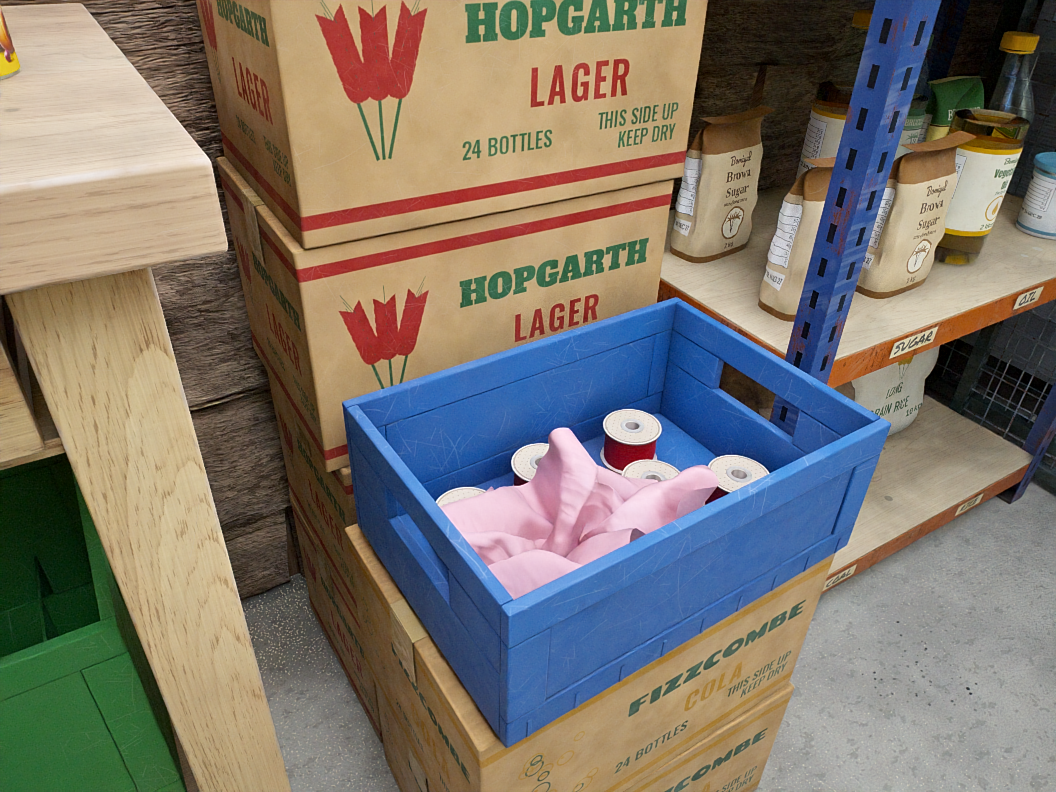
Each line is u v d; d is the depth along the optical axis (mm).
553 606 518
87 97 449
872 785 1026
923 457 1449
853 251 790
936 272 1090
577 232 793
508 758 619
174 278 930
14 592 848
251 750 663
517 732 576
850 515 731
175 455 485
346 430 699
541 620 518
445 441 766
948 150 968
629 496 709
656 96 753
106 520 483
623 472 779
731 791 970
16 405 431
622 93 731
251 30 599
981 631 1241
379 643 793
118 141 382
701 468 671
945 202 987
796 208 904
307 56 570
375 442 638
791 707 1119
